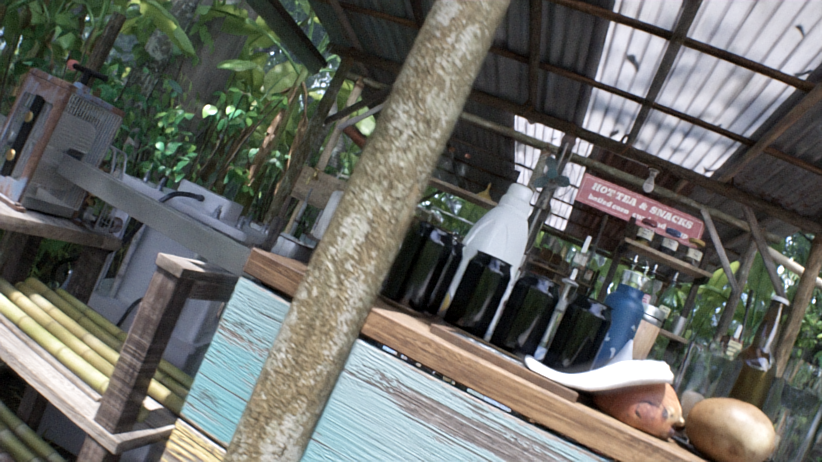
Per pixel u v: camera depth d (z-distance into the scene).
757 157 2.515
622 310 0.866
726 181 2.744
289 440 0.519
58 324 0.907
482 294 0.712
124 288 1.519
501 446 0.500
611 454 0.472
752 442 0.459
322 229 2.924
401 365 0.539
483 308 0.712
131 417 0.730
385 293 0.682
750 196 2.689
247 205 5.167
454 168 6.017
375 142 0.545
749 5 1.670
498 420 0.506
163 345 0.742
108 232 1.183
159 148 3.684
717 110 2.345
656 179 4.025
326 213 2.936
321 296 0.525
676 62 2.173
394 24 3.091
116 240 1.154
